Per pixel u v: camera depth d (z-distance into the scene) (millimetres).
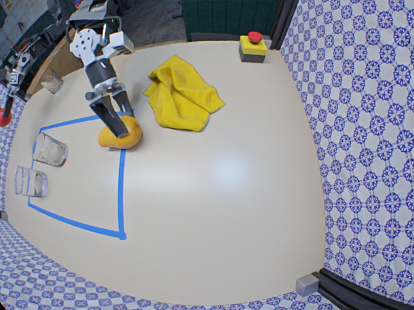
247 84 354
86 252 217
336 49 181
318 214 252
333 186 236
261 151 298
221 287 210
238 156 294
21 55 125
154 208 261
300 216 253
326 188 258
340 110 211
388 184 108
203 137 307
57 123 328
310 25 227
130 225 248
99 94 176
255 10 933
